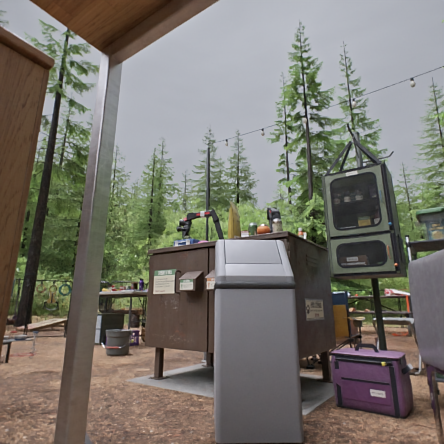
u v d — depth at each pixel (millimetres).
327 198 2367
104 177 318
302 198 15413
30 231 15666
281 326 1367
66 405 259
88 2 310
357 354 1771
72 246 17110
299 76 15282
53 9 317
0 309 447
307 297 2133
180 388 2145
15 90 510
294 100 15345
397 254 2034
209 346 2152
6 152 485
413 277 1422
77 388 264
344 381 1770
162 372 2471
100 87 344
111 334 3660
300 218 13189
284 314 1381
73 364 266
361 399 1702
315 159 15683
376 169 2218
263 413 1276
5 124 490
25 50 523
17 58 520
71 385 261
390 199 2132
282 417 1275
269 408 1282
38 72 546
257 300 1392
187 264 2421
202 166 24482
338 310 2773
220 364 1319
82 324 276
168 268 2523
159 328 2438
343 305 2769
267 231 2161
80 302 279
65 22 332
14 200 484
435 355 1239
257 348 1340
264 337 1353
